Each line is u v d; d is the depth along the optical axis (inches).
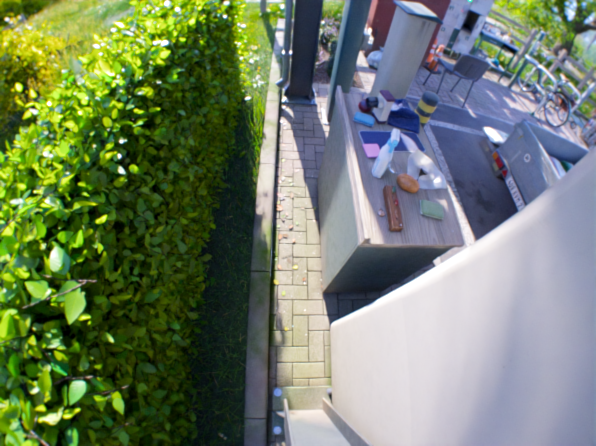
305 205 75.81
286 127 91.72
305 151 86.26
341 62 71.02
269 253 64.24
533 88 133.59
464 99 117.83
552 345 7.06
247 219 66.77
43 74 89.00
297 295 63.17
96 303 20.42
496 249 11.76
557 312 7.19
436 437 13.74
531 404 7.17
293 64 87.65
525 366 8.33
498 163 77.08
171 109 44.16
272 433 46.57
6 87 68.57
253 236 65.94
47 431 10.70
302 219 73.50
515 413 7.93
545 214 8.41
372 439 24.89
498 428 8.63
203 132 56.86
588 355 5.05
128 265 29.60
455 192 82.77
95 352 20.18
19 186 18.23
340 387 42.67
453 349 14.55
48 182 19.48
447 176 86.16
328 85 108.03
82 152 22.65
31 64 81.00
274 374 53.84
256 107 89.47
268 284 60.48
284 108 97.30
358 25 59.22
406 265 44.48
